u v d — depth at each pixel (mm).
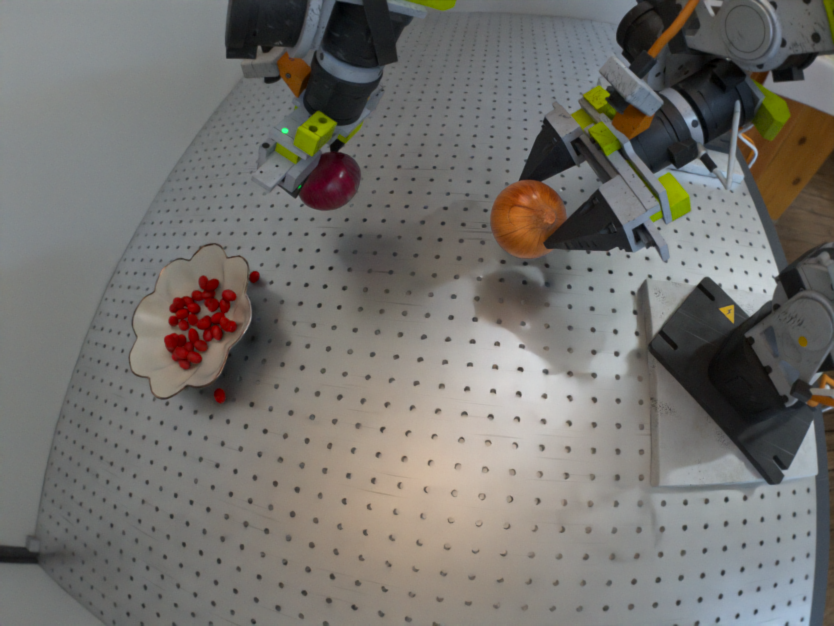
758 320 271
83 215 408
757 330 248
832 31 100
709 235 423
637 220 237
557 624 257
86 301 433
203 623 264
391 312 409
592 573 275
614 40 677
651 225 236
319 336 403
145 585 281
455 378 370
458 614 270
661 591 256
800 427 278
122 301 458
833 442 990
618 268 411
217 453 350
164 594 276
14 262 298
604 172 281
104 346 426
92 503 321
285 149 282
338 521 315
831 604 693
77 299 415
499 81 600
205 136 622
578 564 280
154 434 362
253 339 416
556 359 370
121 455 350
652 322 360
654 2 227
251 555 300
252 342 406
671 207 245
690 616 239
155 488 332
